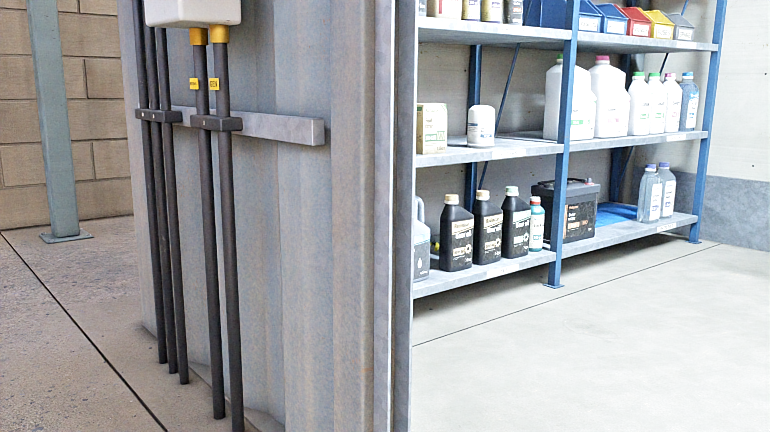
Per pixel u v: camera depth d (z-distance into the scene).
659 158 2.985
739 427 1.297
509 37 1.921
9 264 2.414
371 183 0.898
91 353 1.634
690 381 1.496
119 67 3.142
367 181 0.893
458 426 1.293
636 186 3.093
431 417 1.327
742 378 1.514
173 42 1.410
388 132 0.861
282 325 1.198
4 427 1.284
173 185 1.370
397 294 0.961
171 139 1.351
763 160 2.633
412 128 0.884
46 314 1.897
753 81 2.624
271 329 1.276
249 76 1.193
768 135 2.606
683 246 2.744
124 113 3.195
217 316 1.274
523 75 2.567
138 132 1.630
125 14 1.589
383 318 0.926
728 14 2.666
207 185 1.212
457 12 1.724
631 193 3.119
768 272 2.372
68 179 2.763
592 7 2.146
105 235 2.877
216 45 1.087
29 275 2.281
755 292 2.142
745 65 2.640
